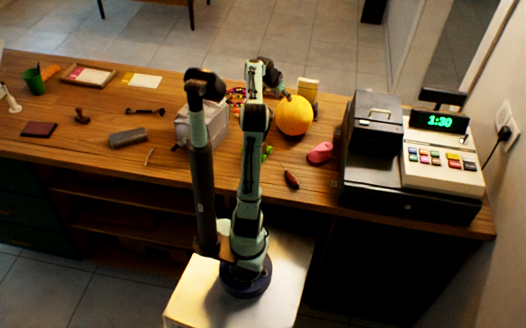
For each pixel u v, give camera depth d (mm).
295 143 1447
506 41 1346
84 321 1881
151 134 1449
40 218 1732
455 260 1384
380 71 3444
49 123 1449
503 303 1110
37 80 1528
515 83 1244
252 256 1099
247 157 928
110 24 3822
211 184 909
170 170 1333
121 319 1897
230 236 1073
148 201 1564
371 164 1241
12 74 1671
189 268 1269
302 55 3573
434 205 1177
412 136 1275
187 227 1792
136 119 1503
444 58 3638
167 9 4073
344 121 1457
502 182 1230
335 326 1915
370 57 3593
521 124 1172
